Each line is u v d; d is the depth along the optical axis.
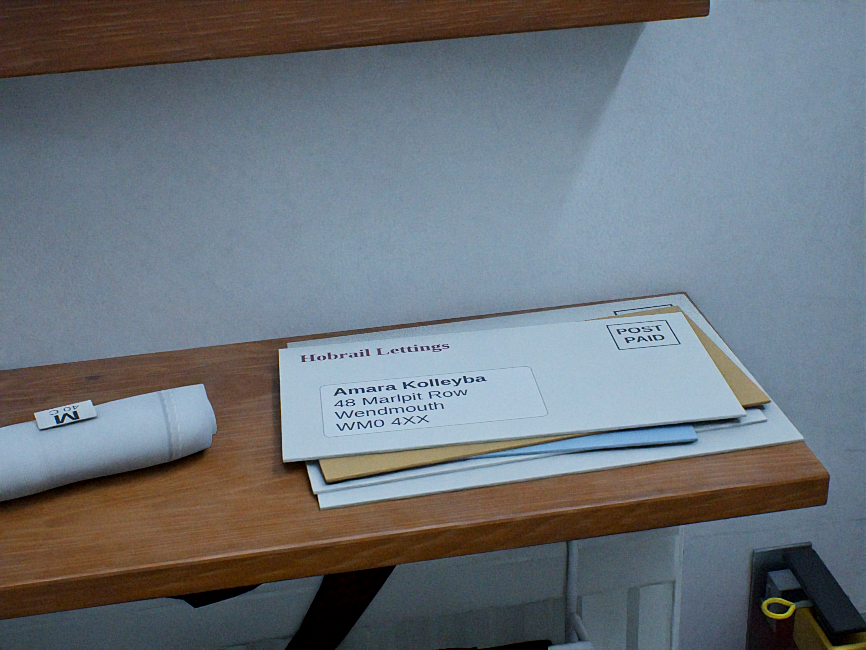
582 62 0.715
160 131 0.693
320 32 0.615
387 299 0.757
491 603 0.744
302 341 0.744
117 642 0.713
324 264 0.741
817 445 0.855
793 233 0.783
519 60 0.708
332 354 0.712
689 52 0.723
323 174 0.718
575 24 0.634
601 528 0.603
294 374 0.694
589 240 0.763
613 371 0.683
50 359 0.739
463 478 0.617
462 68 0.705
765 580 0.892
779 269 0.792
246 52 0.614
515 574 0.738
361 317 0.760
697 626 0.906
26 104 0.675
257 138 0.703
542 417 0.646
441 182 0.732
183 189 0.709
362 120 0.708
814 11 0.724
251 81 0.689
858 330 0.821
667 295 0.780
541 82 0.716
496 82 0.712
